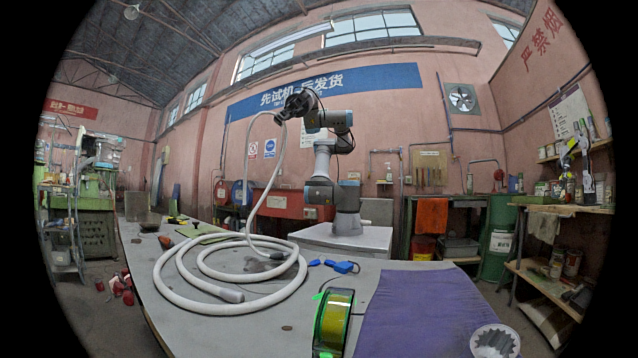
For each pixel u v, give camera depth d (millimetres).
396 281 228
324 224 820
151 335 352
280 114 340
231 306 138
